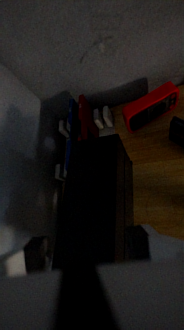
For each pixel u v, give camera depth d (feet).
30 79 1.262
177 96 1.124
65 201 0.650
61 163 1.669
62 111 1.641
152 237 0.234
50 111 1.618
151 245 0.235
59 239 0.592
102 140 0.694
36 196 1.259
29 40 0.985
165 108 1.204
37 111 1.424
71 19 0.880
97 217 0.561
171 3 0.814
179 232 0.982
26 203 1.155
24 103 1.285
